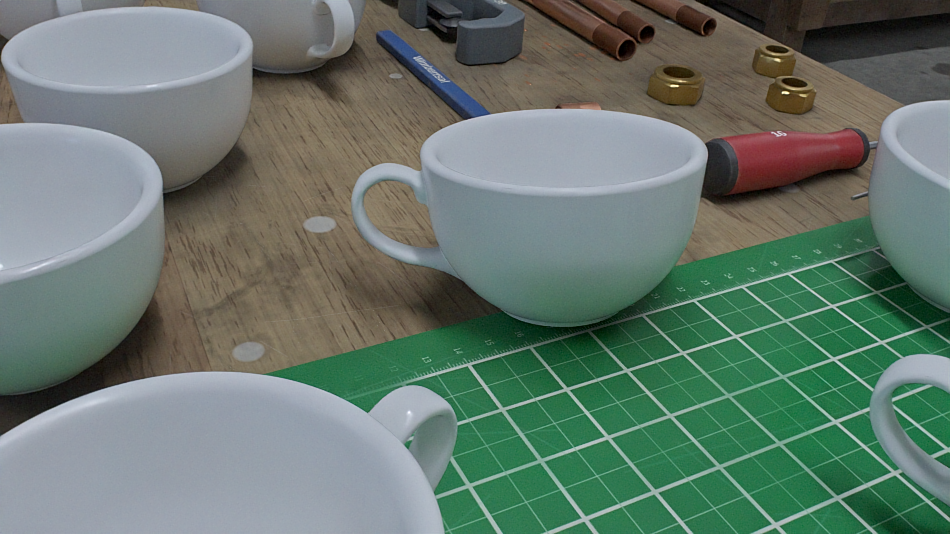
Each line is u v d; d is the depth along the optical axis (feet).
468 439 0.941
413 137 1.571
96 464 0.672
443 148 1.123
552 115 1.224
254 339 1.080
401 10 2.083
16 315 0.834
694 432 0.970
